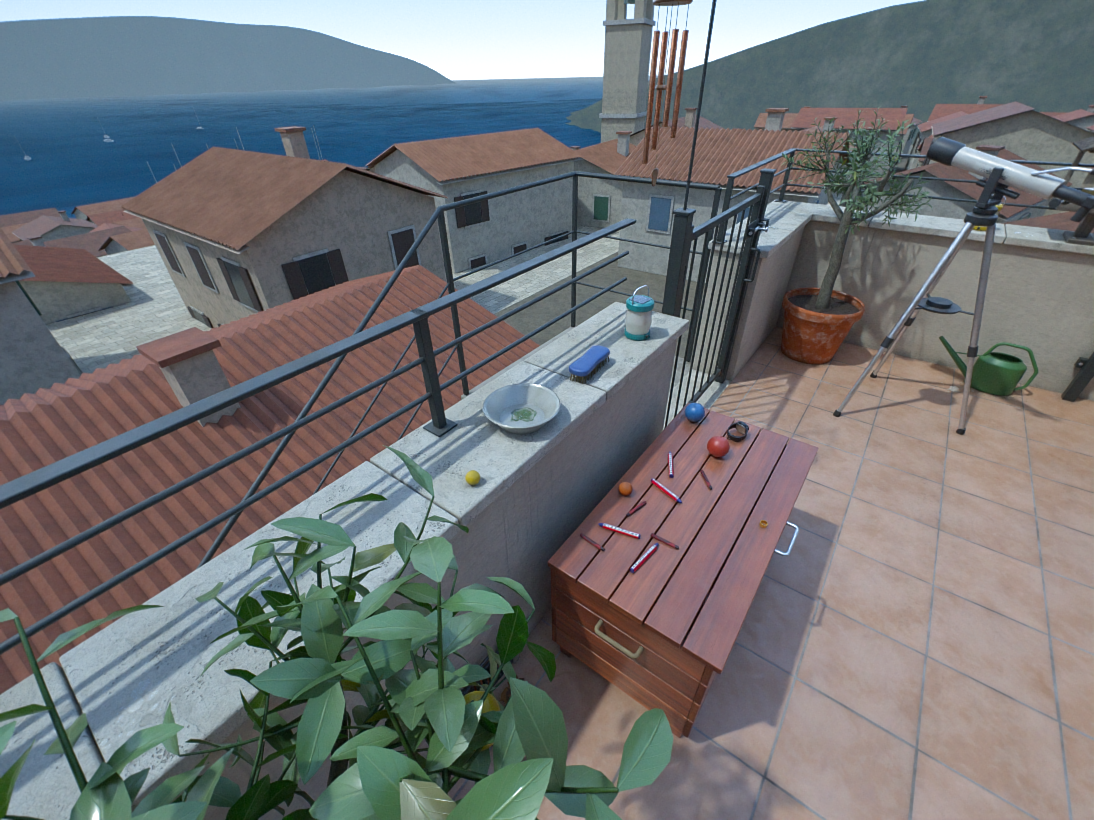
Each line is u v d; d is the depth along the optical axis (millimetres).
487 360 1290
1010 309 2658
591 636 1324
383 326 985
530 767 284
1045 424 2465
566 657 1528
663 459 1570
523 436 1196
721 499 1418
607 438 1564
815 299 3049
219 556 911
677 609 1130
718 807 1208
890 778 1250
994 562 1787
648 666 1213
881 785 1238
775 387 2807
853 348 3179
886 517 1977
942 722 1354
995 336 2754
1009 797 1212
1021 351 2716
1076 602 1647
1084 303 2471
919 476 2171
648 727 302
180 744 652
